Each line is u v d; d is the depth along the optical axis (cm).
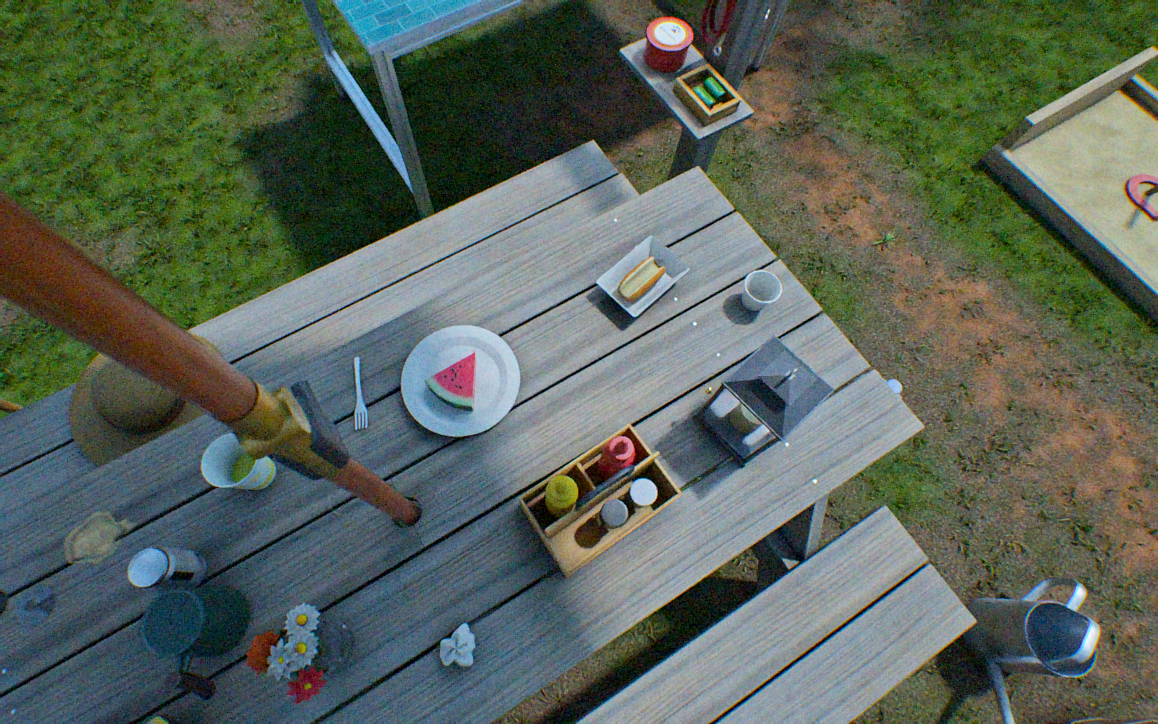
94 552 102.8
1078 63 252.8
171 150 229.8
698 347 117.1
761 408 91.6
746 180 227.3
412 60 249.3
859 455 109.1
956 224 220.5
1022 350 201.1
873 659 122.5
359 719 92.3
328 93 241.8
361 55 250.1
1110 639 167.2
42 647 95.6
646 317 119.5
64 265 27.3
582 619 98.1
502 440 109.5
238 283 207.8
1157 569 174.5
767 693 120.0
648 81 162.6
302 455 56.3
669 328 118.6
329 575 100.3
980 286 210.5
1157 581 173.2
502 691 94.0
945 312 206.4
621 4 263.7
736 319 119.6
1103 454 187.6
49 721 91.7
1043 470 185.4
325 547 102.0
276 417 48.8
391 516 96.5
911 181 227.9
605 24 258.7
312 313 151.6
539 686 94.3
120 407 129.9
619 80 246.3
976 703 160.8
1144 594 171.8
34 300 27.1
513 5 155.9
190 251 212.6
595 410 111.9
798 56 252.6
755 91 244.7
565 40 254.8
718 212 129.5
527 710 159.0
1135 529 178.9
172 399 136.3
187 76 243.5
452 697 93.6
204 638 86.5
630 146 233.0
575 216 163.8
